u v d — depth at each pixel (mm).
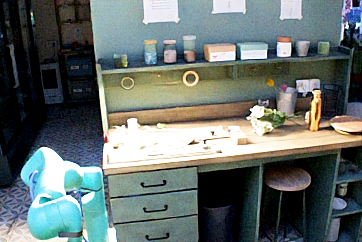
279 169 2420
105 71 2170
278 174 2360
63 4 5674
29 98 4522
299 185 2211
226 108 2541
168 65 2215
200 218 2402
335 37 2519
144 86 2442
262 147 2080
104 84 2361
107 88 2410
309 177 2294
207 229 2409
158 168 1970
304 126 2350
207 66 2421
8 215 3103
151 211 2022
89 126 5103
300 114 2564
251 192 2284
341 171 2340
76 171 1163
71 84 5915
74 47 5896
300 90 2575
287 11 2404
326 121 2417
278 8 2390
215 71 2441
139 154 2028
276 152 2046
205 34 2382
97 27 2267
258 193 2159
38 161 951
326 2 2421
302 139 2158
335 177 2210
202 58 2378
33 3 5806
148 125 2480
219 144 2145
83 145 4494
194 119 2534
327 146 2086
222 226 2393
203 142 2051
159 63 2279
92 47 5892
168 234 2126
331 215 2315
